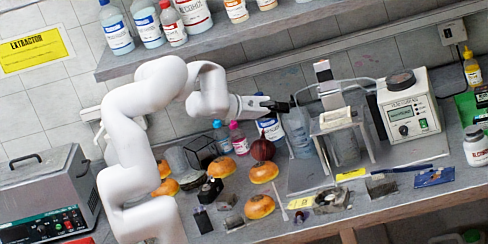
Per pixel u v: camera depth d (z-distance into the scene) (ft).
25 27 12.802
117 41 12.313
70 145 12.572
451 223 13.525
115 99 10.475
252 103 11.845
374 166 11.681
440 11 12.345
